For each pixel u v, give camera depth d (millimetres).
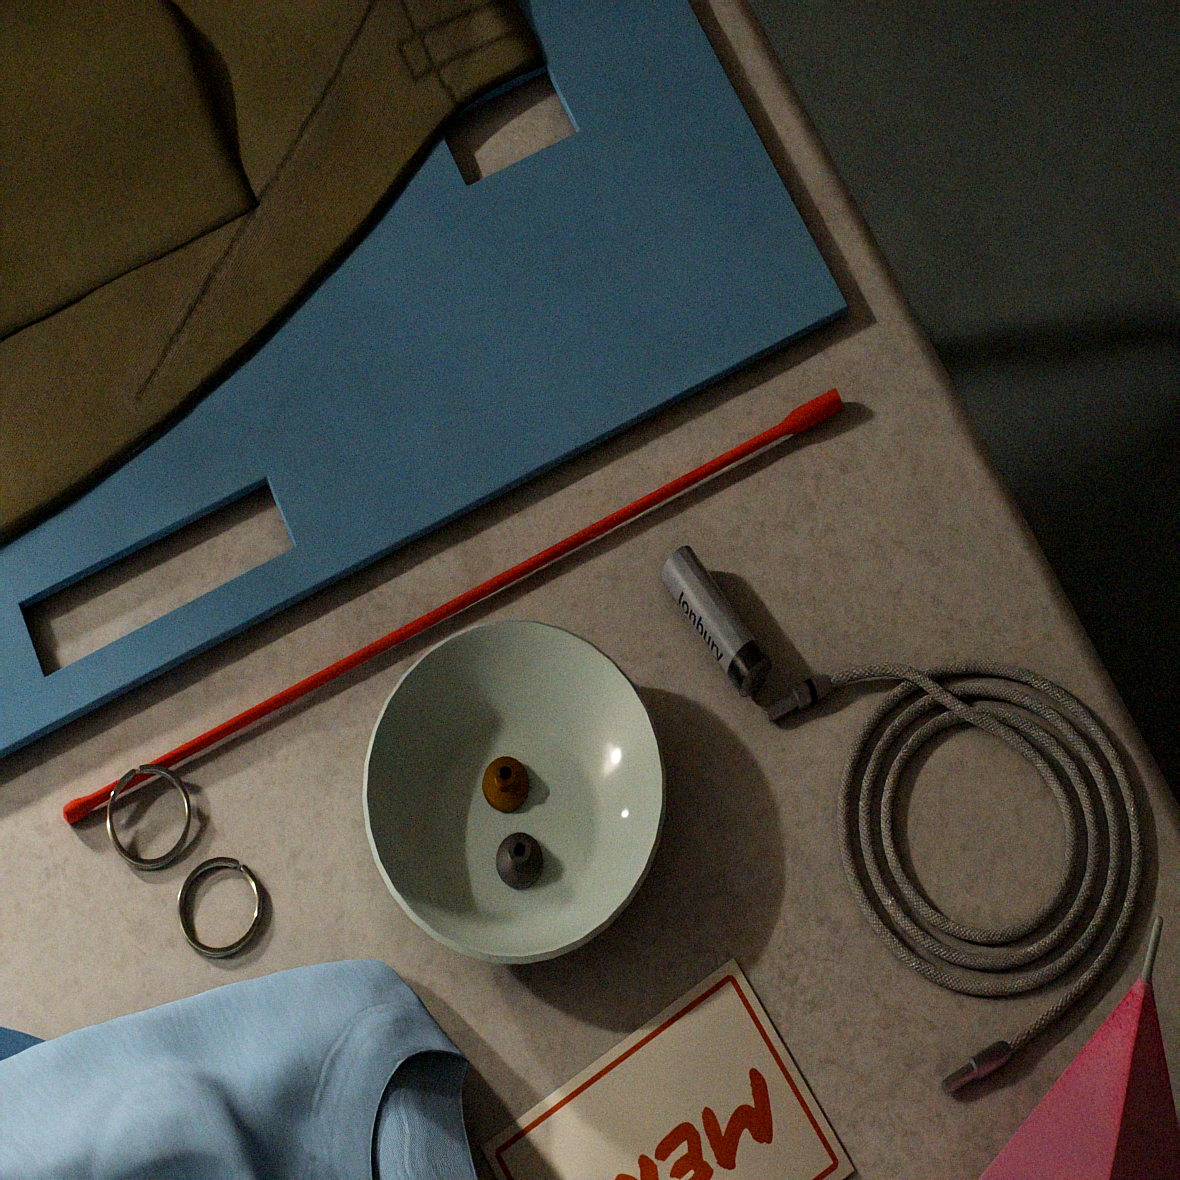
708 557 1100
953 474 1117
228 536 1103
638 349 1133
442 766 1054
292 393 1123
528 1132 999
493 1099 1005
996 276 2104
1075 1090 902
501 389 1124
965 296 2096
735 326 1138
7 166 1152
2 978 1024
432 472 1108
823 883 1042
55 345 1127
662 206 1163
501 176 1169
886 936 1029
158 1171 932
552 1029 1017
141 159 1161
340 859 1045
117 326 1130
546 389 1124
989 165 2148
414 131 1176
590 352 1132
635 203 1163
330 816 1052
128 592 1092
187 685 1075
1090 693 1076
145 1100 949
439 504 1101
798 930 1034
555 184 1167
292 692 1068
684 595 1079
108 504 1100
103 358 1124
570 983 1024
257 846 1047
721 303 1143
